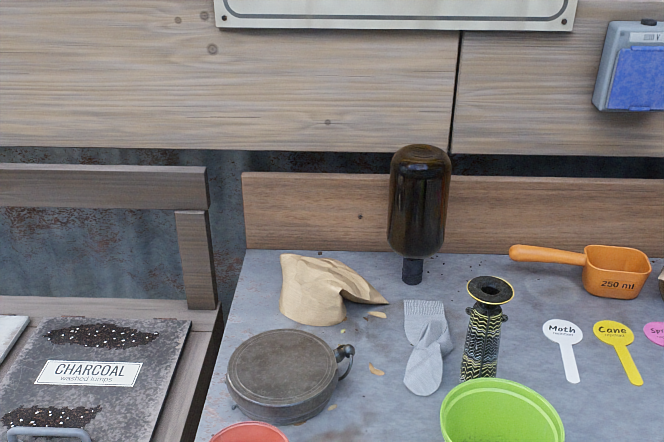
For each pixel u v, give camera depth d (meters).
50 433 0.842
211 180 1.176
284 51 0.944
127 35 0.940
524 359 0.865
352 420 0.775
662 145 0.997
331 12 0.898
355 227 1.062
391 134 1.005
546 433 0.655
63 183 1.030
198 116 1.001
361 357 0.868
